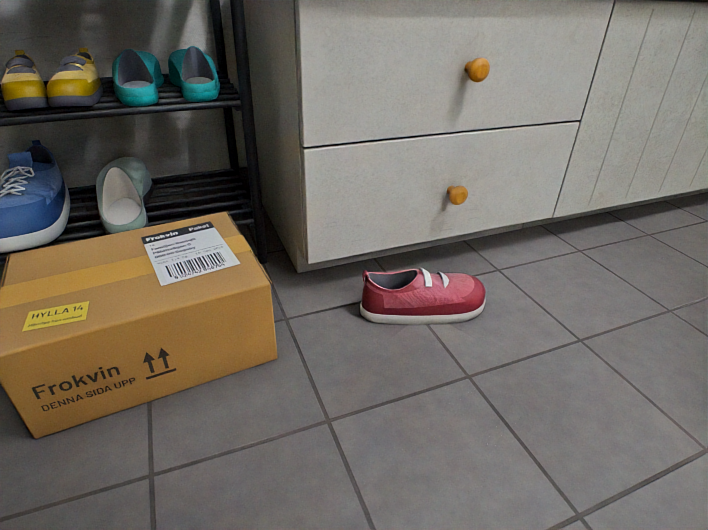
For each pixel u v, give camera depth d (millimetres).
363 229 706
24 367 448
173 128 898
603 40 691
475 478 473
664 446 508
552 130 746
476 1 580
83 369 481
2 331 458
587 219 995
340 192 655
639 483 469
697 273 819
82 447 491
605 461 491
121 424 518
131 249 600
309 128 587
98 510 433
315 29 525
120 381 511
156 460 481
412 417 538
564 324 689
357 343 644
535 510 444
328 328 669
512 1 598
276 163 780
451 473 477
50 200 689
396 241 745
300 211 677
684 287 780
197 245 611
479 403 557
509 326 682
